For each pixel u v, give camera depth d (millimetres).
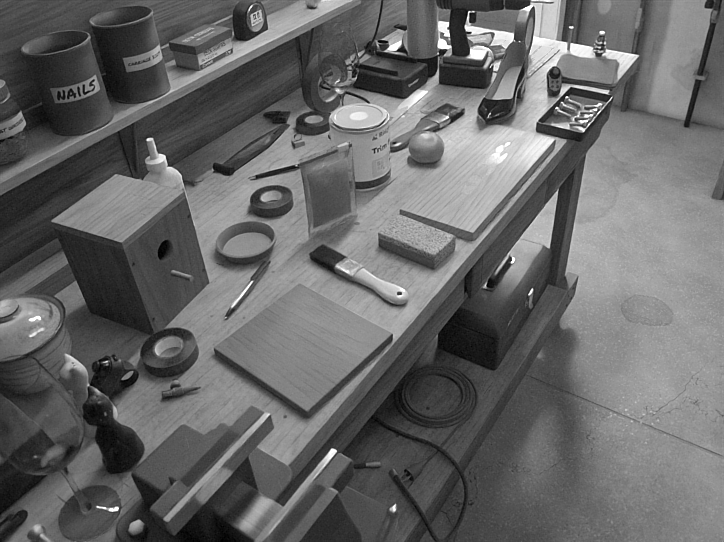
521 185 1185
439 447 1556
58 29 1023
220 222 1148
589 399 1922
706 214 2597
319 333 901
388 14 1793
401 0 1825
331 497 581
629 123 3217
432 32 1509
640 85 3243
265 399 834
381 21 1776
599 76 1515
